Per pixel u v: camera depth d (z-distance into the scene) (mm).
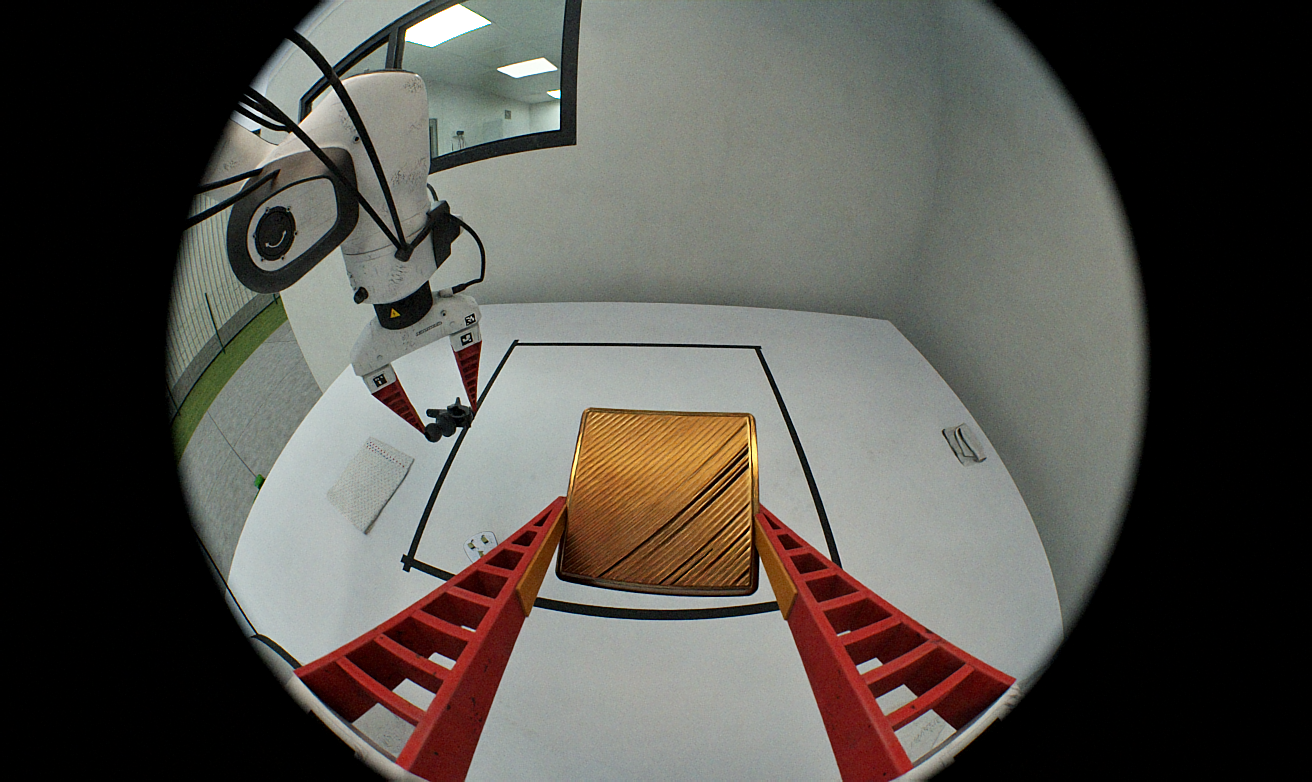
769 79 627
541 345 781
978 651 126
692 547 100
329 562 237
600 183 846
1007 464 472
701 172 825
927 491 417
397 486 403
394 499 383
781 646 259
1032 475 358
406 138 119
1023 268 414
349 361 1239
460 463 472
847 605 53
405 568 293
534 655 244
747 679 228
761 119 712
